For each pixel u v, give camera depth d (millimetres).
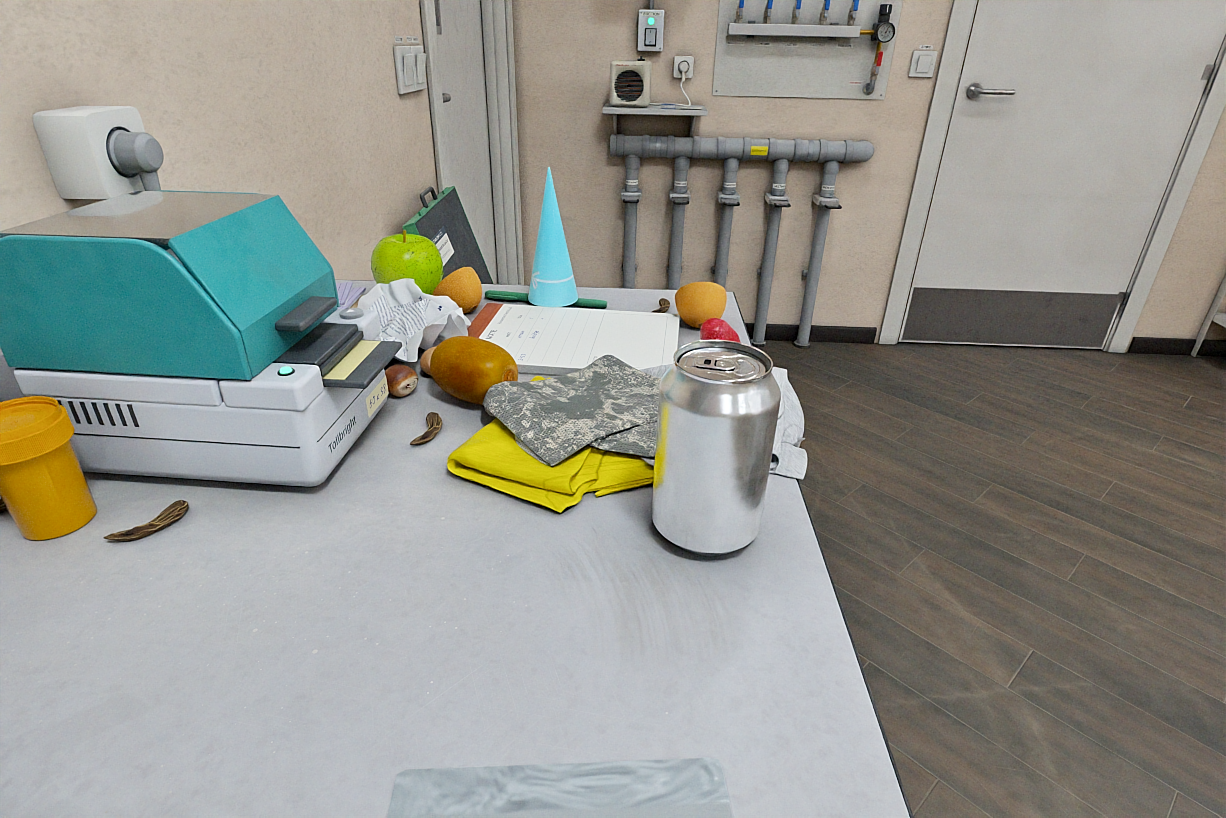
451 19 1974
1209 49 2367
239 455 426
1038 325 2891
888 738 1283
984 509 1920
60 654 325
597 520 424
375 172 1251
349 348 465
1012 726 1307
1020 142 2549
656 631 346
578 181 2703
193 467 434
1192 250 2706
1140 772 1224
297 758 281
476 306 729
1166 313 2837
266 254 433
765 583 377
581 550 399
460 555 394
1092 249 2726
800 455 491
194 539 402
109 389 411
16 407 396
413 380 556
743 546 388
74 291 380
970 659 1450
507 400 502
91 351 398
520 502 439
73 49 573
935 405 2466
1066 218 2673
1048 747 1268
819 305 2900
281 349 432
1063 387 2612
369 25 1194
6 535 401
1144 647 1483
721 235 2699
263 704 304
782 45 2432
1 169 512
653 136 2549
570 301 734
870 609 1576
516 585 373
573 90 2544
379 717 299
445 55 1929
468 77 2193
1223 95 2421
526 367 602
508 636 341
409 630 344
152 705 302
